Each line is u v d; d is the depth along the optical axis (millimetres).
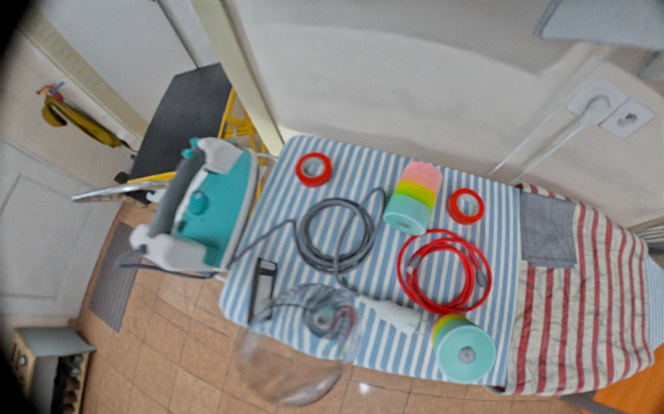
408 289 319
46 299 718
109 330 943
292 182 387
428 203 307
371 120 503
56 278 803
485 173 558
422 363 276
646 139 253
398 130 510
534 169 473
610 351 248
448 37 276
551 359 261
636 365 214
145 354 919
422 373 270
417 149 556
